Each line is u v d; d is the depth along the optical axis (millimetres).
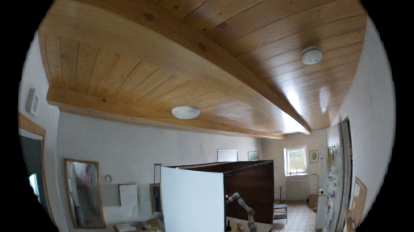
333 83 870
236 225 1669
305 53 551
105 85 840
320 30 422
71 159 1285
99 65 620
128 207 1705
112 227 1404
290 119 1563
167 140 2515
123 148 1911
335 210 1402
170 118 1537
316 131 4093
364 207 441
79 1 183
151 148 2255
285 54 616
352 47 452
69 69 582
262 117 1914
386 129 312
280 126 2790
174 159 2534
